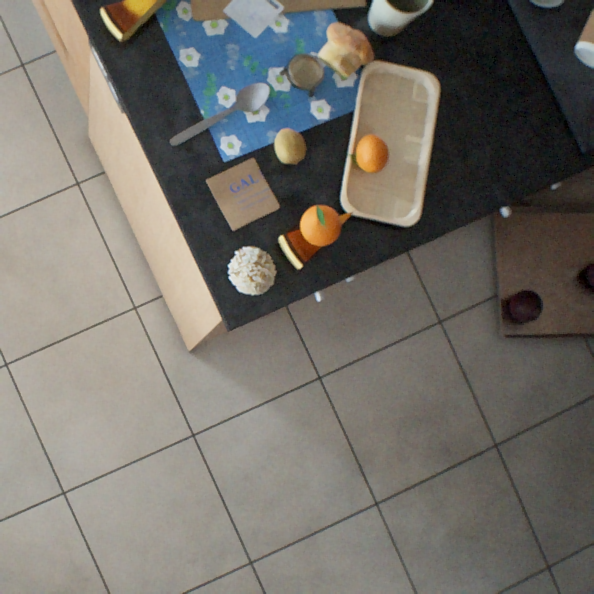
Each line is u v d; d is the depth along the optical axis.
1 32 2.823
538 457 2.720
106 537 2.699
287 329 2.750
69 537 2.699
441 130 1.869
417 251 2.770
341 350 2.746
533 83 1.878
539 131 1.870
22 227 2.773
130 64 1.878
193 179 1.858
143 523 2.703
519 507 2.707
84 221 2.775
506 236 2.775
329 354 2.745
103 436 2.723
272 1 1.884
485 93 1.876
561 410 2.732
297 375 2.739
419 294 2.760
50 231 2.772
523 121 1.871
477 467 2.717
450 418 2.729
